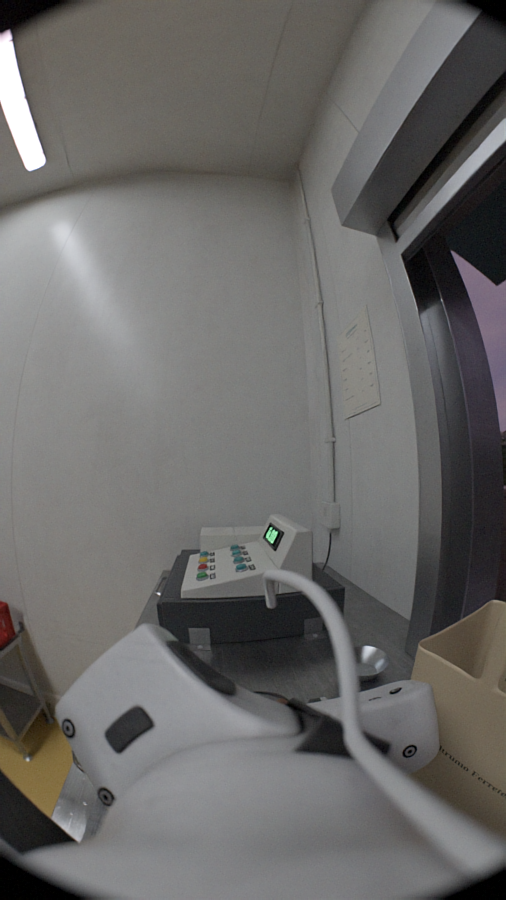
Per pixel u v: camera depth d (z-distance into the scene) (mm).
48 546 848
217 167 1163
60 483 891
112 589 882
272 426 1070
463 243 580
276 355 1108
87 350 965
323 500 1027
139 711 53
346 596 661
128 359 995
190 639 440
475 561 359
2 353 877
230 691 65
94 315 984
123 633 862
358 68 308
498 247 518
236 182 1214
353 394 795
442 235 449
